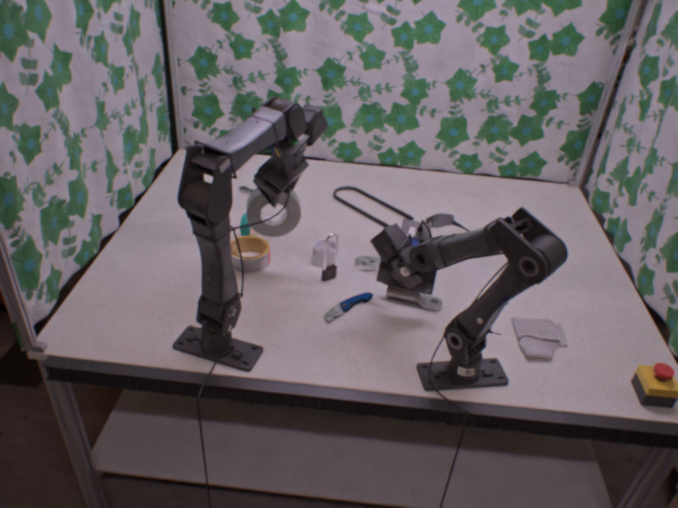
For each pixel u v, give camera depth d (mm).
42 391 2009
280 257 1558
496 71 1851
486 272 1560
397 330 1344
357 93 1935
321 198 1842
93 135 1438
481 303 1083
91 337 1261
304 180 1937
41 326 2270
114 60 1535
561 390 1218
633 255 1618
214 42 1881
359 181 1956
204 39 1878
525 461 1623
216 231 1048
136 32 1658
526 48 1798
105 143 1542
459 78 1881
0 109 1082
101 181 1511
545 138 1973
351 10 1786
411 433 1681
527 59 1814
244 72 1922
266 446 1613
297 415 1709
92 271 1456
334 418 1709
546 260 940
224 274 1118
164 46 2621
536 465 1614
